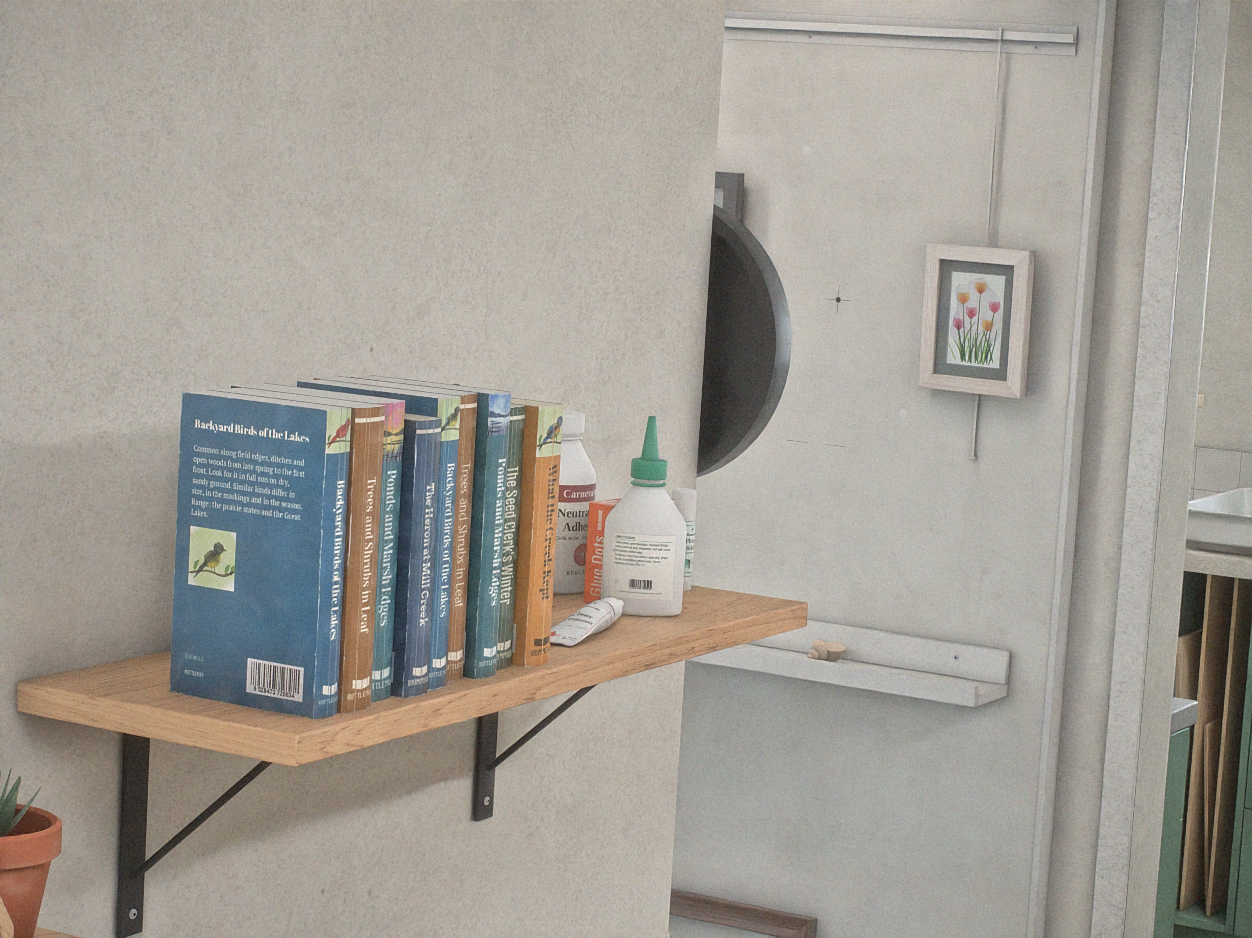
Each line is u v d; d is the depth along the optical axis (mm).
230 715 1837
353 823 2254
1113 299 4356
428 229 2251
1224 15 4352
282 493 1839
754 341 2648
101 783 1989
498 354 2356
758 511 4628
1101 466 4385
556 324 2426
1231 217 6941
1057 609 4390
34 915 1722
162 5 1953
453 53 2253
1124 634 4375
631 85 2487
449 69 2251
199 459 1869
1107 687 4407
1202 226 4372
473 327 2320
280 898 2182
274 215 2084
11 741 1906
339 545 1838
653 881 2679
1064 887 4466
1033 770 4433
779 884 4660
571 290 2441
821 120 4522
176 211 1990
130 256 1954
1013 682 4438
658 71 2523
